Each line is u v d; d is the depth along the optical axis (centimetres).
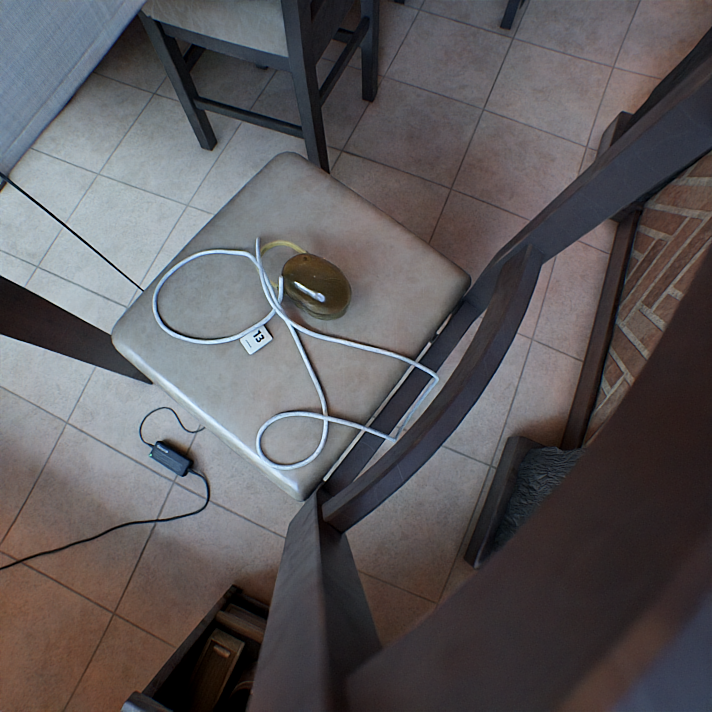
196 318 50.9
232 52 76.4
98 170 111.7
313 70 75.1
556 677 6.9
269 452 47.3
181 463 89.0
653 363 12.4
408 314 50.9
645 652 6.4
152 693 45.4
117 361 78.3
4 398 95.8
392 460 33.1
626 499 9.2
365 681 10.2
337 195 55.2
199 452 92.4
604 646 6.7
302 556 24.0
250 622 74.3
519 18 124.0
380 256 52.7
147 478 91.0
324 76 118.8
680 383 10.7
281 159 57.0
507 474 83.1
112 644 82.4
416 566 86.1
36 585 85.4
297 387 48.7
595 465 11.2
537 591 8.9
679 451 9.0
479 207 106.8
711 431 8.7
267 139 113.0
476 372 33.6
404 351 50.2
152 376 50.2
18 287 49.8
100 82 119.7
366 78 108.2
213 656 62.8
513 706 7.0
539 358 96.8
